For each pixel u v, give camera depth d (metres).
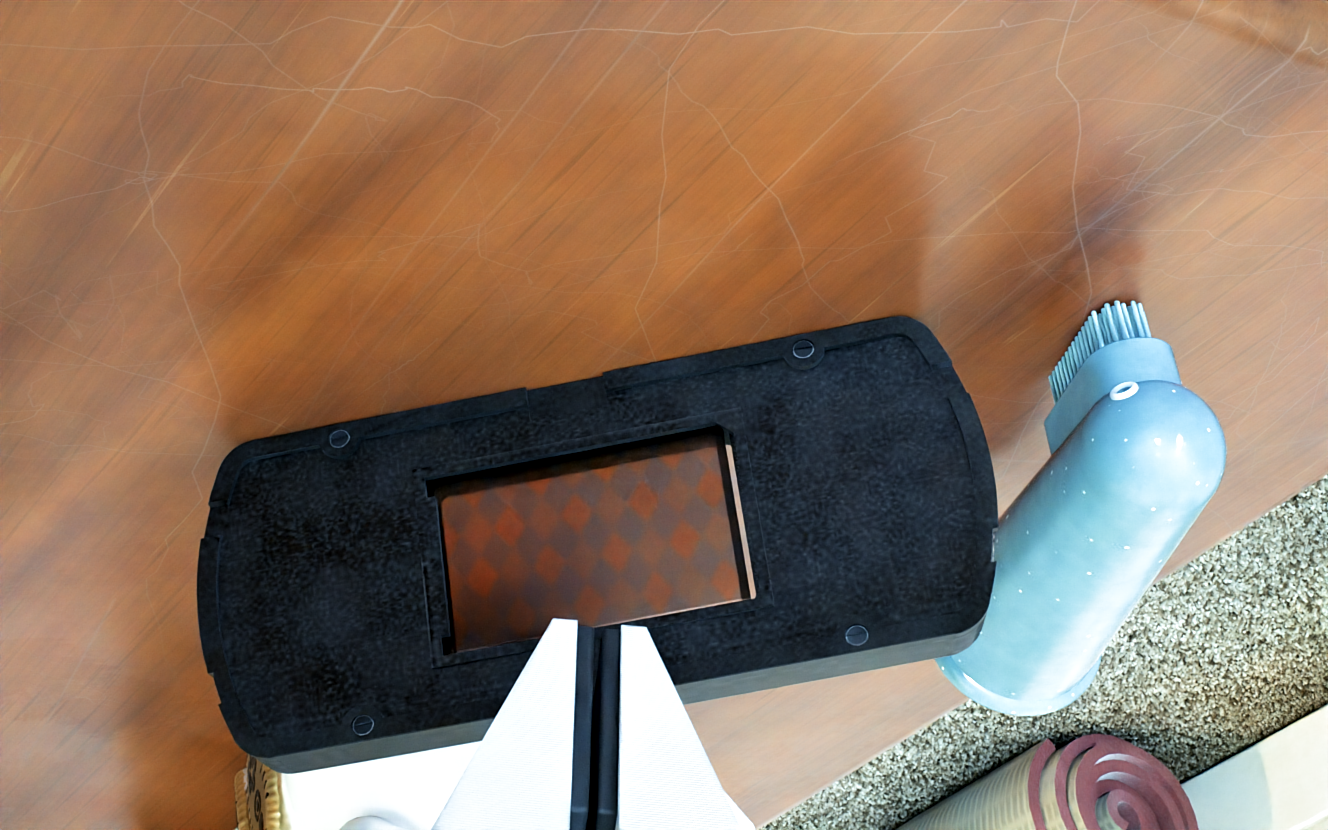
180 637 0.370
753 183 0.285
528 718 0.262
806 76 0.268
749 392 0.313
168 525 0.338
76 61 0.249
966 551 0.298
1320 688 1.927
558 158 0.275
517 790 0.251
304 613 0.308
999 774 1.941
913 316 0.315
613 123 0.271
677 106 0.270
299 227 0.280
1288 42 0.275
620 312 0.305
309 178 0.273
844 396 0.311
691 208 0.288
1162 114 0.283
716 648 0.297
